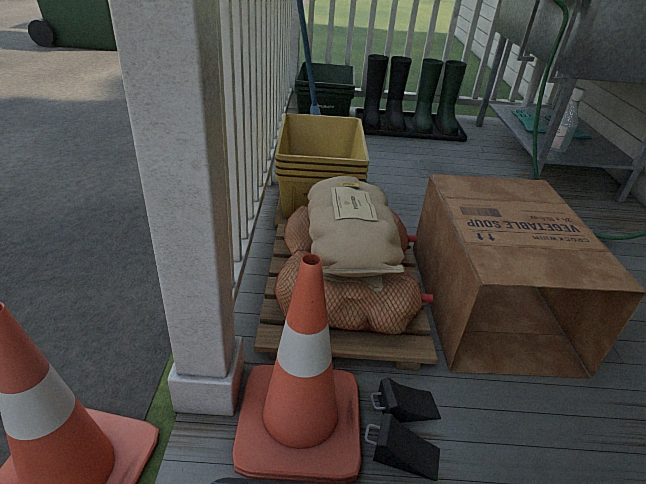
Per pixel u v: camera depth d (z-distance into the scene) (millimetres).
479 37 4369
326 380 878
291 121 1822
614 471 972
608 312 1121
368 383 1120
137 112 629
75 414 784
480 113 2675
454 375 1158
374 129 2530
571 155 1977
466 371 1166
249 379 1071
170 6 550
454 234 1172
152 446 940
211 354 920
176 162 672
